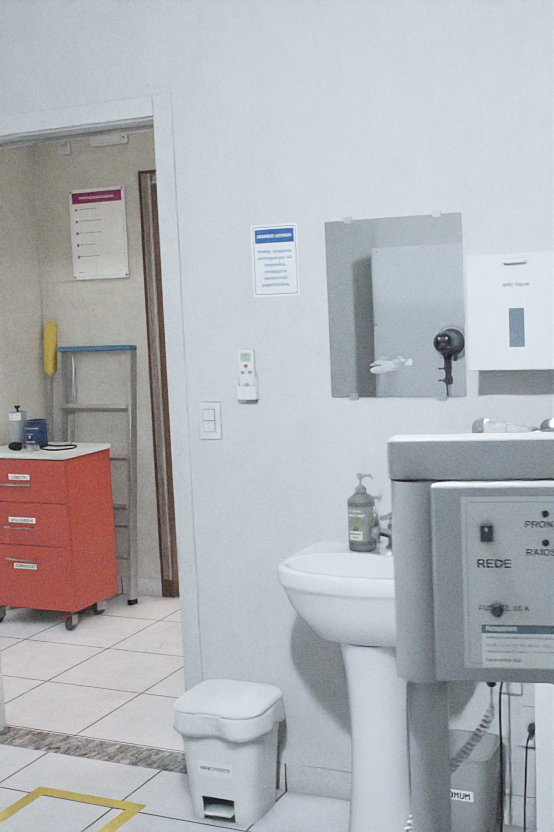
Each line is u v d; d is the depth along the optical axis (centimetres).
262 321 334.9
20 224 580.6
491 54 298.0
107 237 573.4
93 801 347.3
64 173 582.1
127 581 593.7
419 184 310.3
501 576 128.2
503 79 297.5
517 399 305.8
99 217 574.0
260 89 326.7
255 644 348.5
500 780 307.9
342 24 314.1
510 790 319.3
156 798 347.7
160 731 402.2
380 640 291.1
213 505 349.0
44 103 358.0
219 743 325.1
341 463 329.5
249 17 325.5
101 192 571.9
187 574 354.4
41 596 533.6
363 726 300.7
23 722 416.3
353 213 319.2
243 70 328.2
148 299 568.4
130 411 568.1
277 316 332.7
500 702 305.4
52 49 354.5
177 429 349.9
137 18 340.7
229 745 323.8
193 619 355.4
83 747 390.5
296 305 329.7
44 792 355.2
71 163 579.7
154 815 336.2
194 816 334.4
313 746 344.1
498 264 291.0
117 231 570.6
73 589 526.7
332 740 341.2
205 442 347.6
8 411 572.6
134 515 571.4
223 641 353.1
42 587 532.8
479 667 130.0
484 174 302.5
